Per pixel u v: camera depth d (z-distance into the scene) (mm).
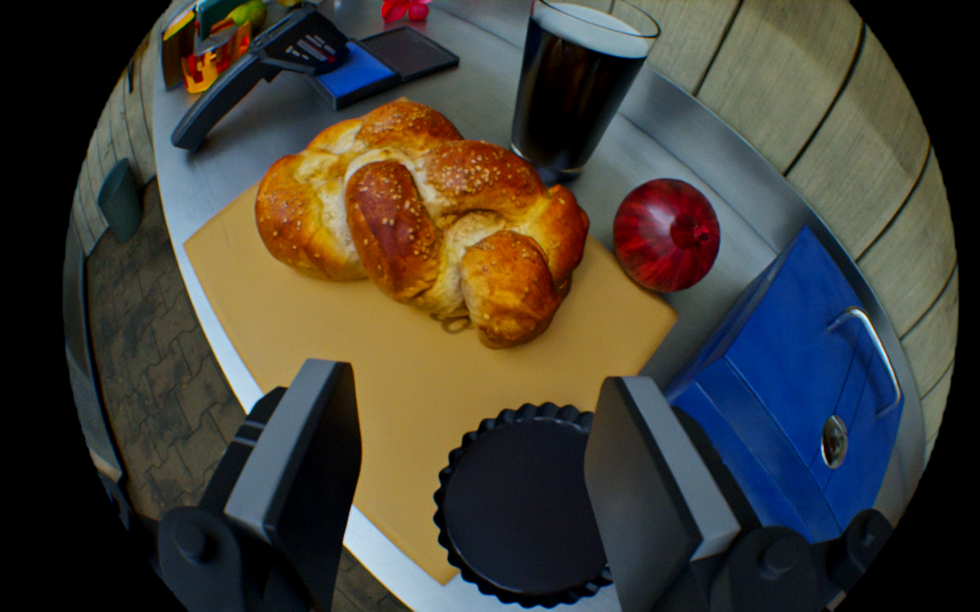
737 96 306
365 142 252
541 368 264
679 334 295
